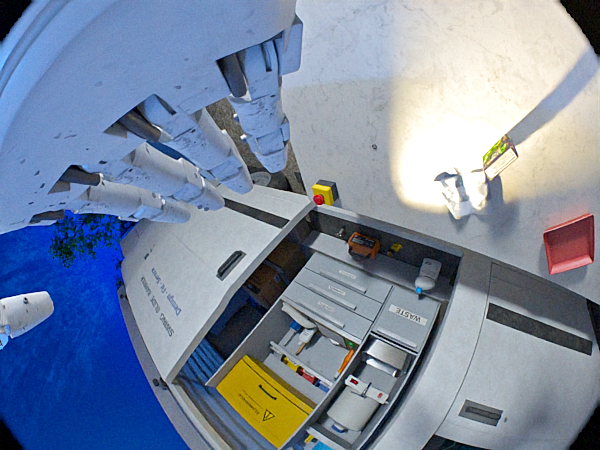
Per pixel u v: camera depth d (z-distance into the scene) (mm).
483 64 204
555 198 227
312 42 392
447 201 469
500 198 359
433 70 288
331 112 531
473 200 418
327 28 343
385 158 532
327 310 1241
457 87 280
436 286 1079
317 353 1444
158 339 1005
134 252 1898
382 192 624
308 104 554
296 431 781
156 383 977
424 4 185
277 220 1301
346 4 271
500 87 210
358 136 537
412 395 542
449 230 538
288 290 1421
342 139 578
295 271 1767
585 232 162
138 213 73
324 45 384
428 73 301
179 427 840
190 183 72
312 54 421
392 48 306
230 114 1916
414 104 374
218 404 1187
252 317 3032
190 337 948
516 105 205
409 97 370
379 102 426
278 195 1532
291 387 1239
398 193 585
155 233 1925
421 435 427
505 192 339
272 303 1787
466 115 307
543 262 322
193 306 1071
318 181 756
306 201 1390
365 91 426
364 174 621
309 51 418
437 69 281
